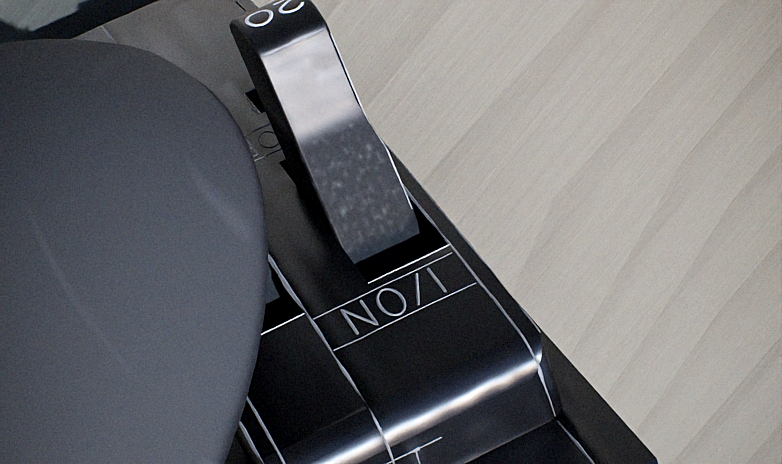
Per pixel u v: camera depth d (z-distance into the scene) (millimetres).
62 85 102
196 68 134
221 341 95
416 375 103
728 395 208
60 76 103
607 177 191
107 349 93
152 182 98
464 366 103
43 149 98
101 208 96
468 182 186
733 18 189
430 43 179
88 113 100
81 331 93
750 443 211
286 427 102
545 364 103
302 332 108
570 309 196
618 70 187
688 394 206
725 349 205
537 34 182
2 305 93
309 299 110
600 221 193
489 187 187
